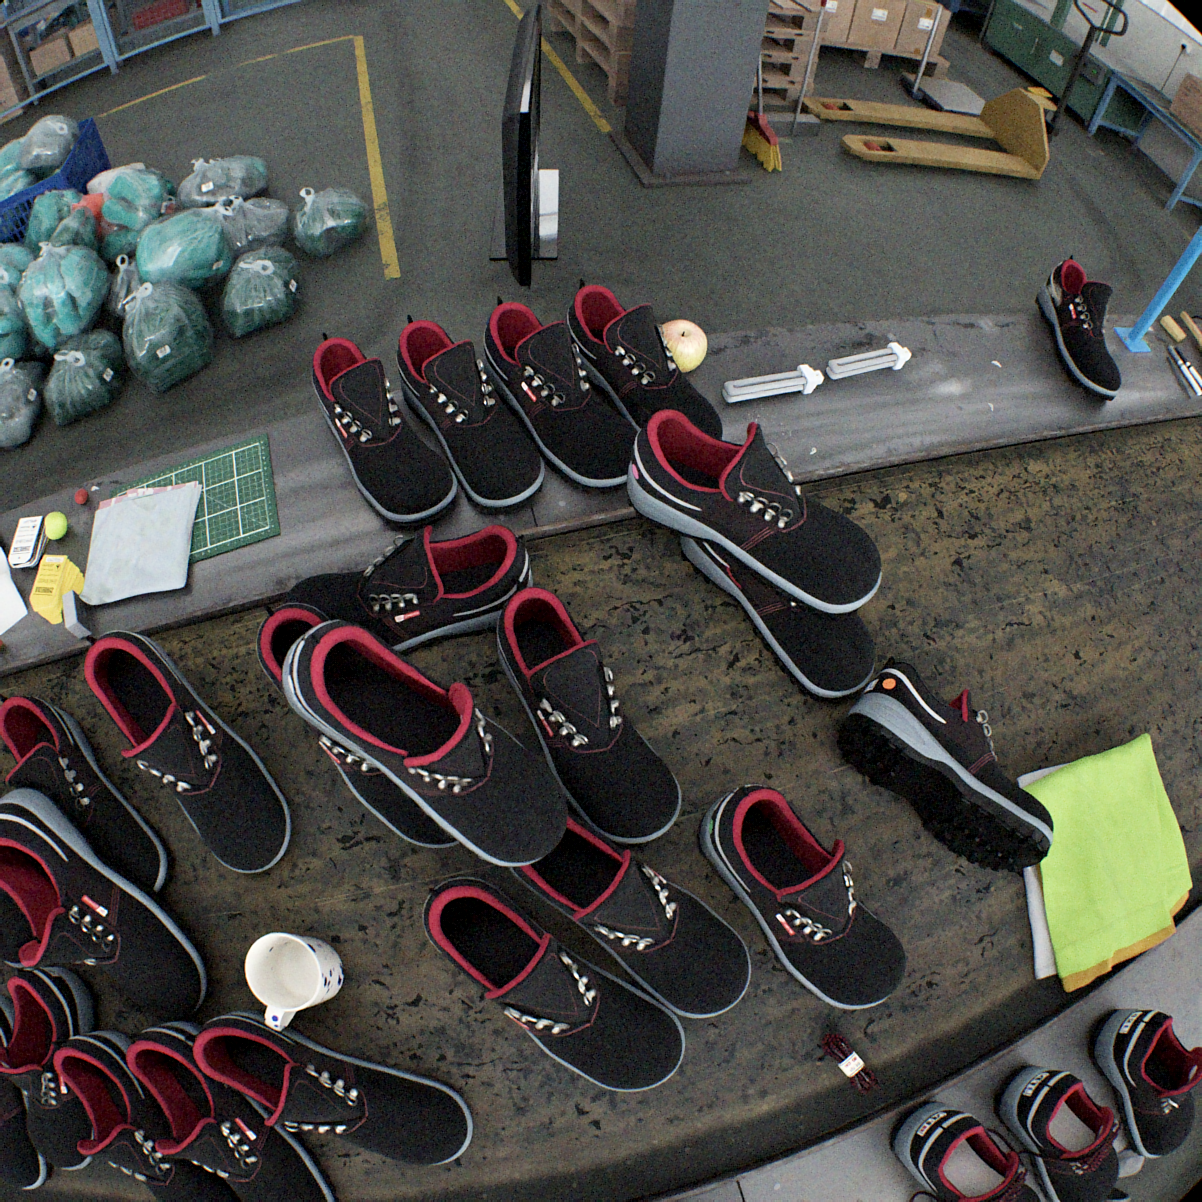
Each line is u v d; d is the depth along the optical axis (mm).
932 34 2715
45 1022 613
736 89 2157
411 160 2533
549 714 750
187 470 975
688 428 760
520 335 1030
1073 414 1116
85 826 682
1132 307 2488
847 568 726
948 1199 537
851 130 2853
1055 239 2637
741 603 894
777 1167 632
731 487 702
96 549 912
